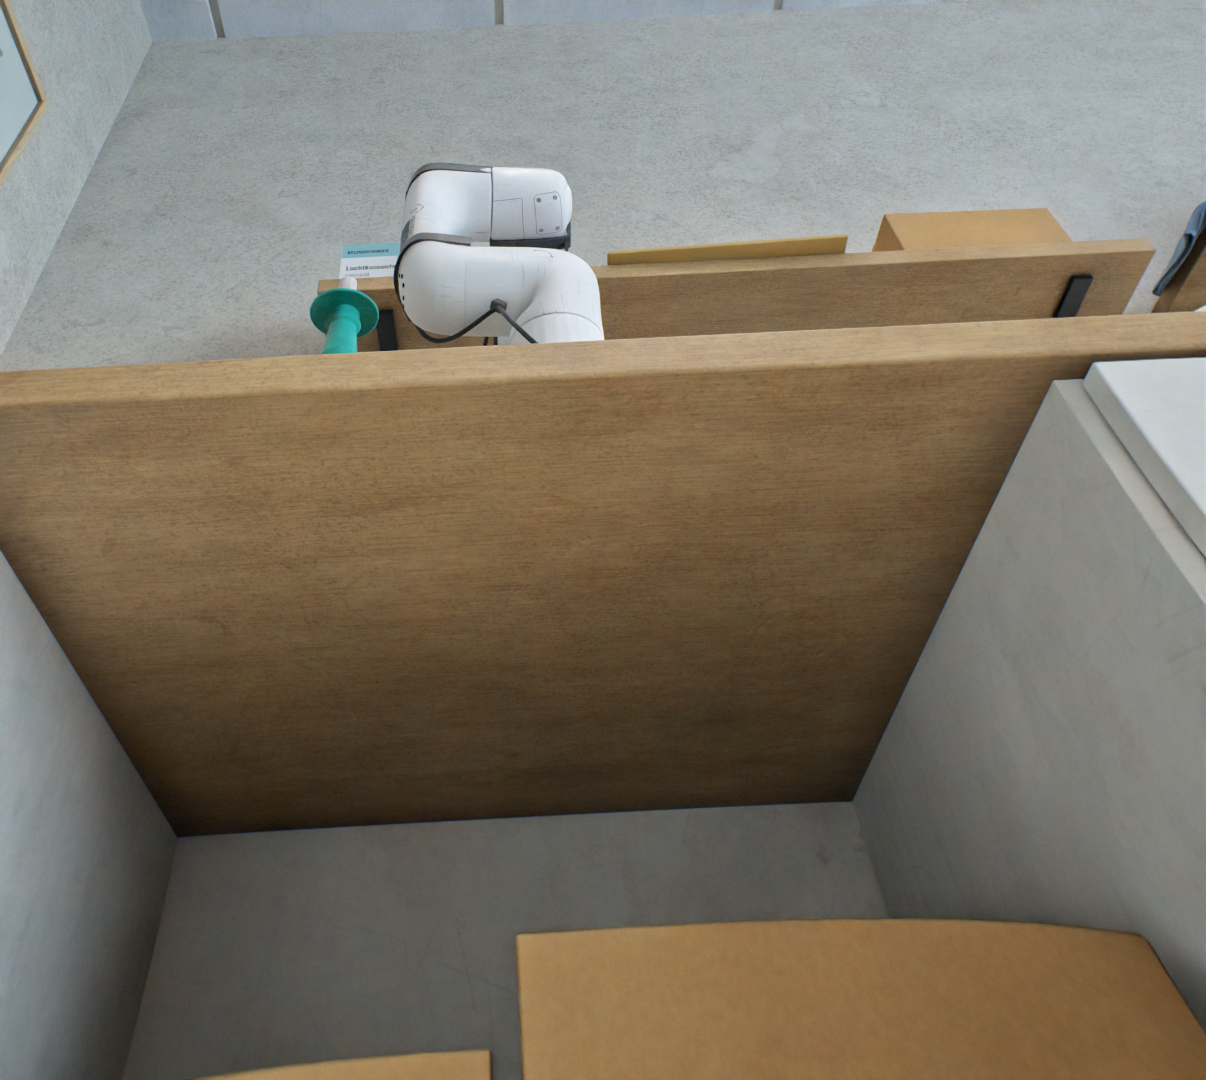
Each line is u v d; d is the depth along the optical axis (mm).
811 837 917
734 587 694
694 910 876
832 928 503
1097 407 547
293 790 881
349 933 871
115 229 1694
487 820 936
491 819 936
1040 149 1781
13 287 1516
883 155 1784
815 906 877
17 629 647
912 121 1865
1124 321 568
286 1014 833
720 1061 470
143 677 743
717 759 872
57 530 621
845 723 836
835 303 1274
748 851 909
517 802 916
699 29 2178
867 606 716
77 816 726
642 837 921
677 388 558
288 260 1614
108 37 1958
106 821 776
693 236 1626
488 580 677
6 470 582
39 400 549
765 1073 467
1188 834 493
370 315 713
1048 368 558
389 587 678
